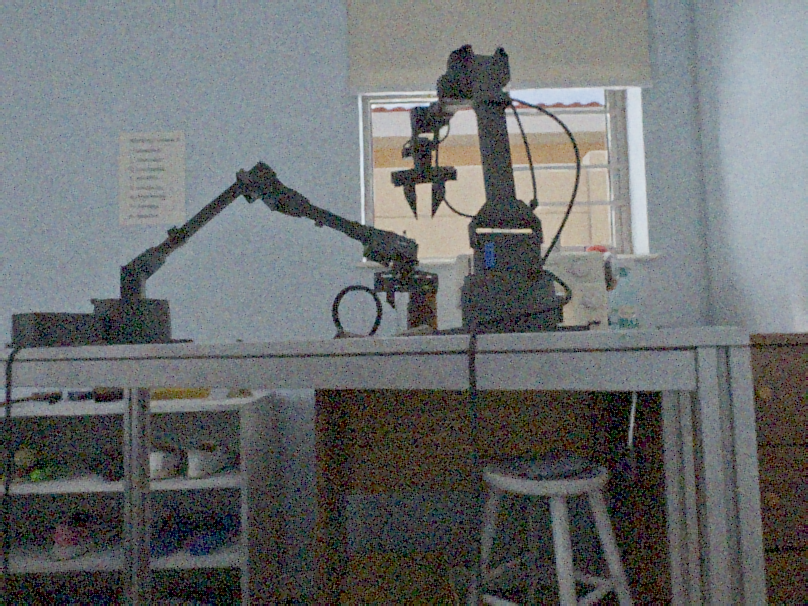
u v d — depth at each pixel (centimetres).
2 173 176.3
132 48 178.8
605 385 50.3
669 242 171.1
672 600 87.2
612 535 133.5
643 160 177.9
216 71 178.6
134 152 176.8
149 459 129.1
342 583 140.5
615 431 159.1
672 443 87.4
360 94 176.4
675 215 176.8
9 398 73.6
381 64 177.2
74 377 73.7
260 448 152.3
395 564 158.8
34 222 175.5
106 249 175.1
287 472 171.6
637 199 183.1
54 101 177.7
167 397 153.5
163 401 149.7
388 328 174.2
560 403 164.7
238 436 168.6
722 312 168.7
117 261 174.9
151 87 178.1
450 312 174.6
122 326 95.4
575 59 177.7
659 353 48.9
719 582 46.3
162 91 178.1
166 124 177.5
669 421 87.7
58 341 84.1
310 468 171.7
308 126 177.7
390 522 170.9
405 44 177.6
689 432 86.7
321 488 119.3
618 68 177.6
